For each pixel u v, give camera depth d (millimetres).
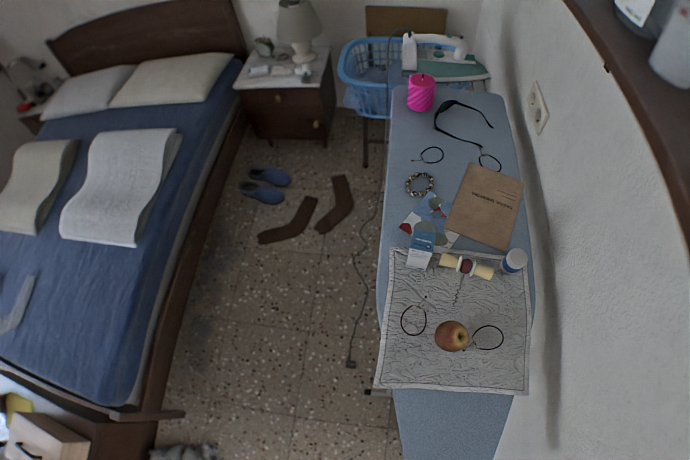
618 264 457
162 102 1527
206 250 1751
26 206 1274
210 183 1534
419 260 650
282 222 1796
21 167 1402
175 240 1349
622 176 456
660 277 354
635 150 419
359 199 1827
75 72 1820
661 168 209
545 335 690
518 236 715
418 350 622
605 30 285
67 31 1504
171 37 1607
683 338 293
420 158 834
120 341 1020
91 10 1433
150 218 1245
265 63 1617
